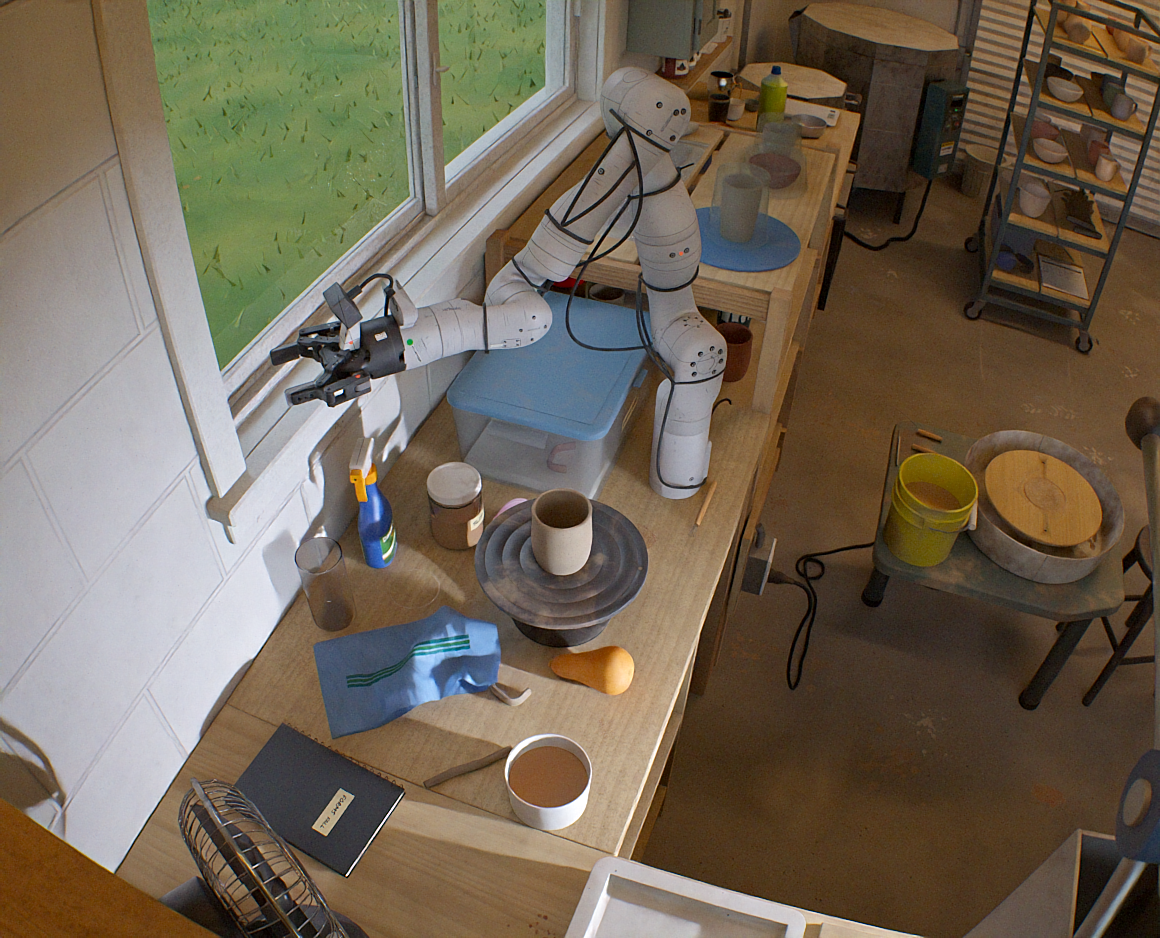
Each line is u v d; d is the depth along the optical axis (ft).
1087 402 10.624
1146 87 12.861
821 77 10.789
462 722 4.107
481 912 3.442
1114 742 7.059
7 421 2.436
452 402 4.867
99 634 3.107
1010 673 7.640
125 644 3.278
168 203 2.831
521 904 3.478
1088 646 7.847
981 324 11.750
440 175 5.227
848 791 6.824
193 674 3.799
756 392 5.709
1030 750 7.048
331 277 4.621
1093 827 6.465
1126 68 8.767
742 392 6.127
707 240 5.718
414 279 4.899
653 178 3.882
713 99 8.772
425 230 5.225
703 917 3.367
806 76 10.764
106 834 3.309
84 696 3.070
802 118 9.149
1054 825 6.510
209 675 3.930
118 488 3.060
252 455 3.851
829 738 7.184
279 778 3.784
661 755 5.394
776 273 5.511
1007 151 14.799
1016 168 10.160
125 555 3.180
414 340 3.684
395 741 4.013
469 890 3.511
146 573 3.332
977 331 11.614
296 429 3.982
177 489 3.419
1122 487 9.487
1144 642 7.866
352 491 4.925
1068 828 6.479
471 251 5.230
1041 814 6.593
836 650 7.832
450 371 5.790
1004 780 6.848
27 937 1.026
